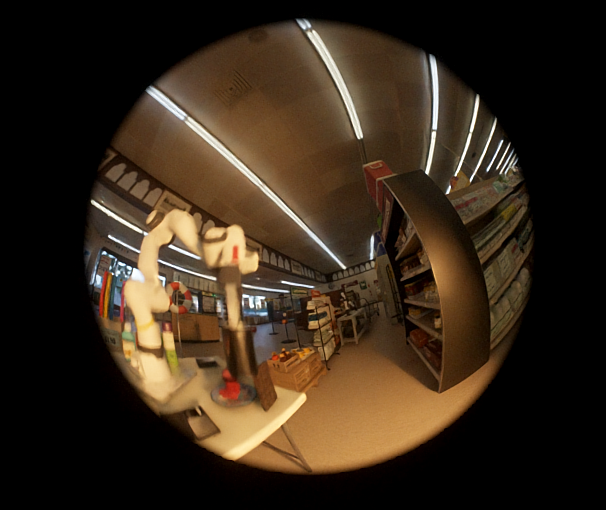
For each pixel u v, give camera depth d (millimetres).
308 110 1241
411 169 2392
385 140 1745
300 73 537
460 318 268
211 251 337
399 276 1537
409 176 758
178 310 962
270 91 781
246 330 205
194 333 1737
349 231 5280
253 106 962
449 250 465
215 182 2102
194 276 4842
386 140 1739
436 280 474
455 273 399
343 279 10605
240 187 2494
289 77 590
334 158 2279
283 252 6040
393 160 2228
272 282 7599
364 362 1128
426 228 601
